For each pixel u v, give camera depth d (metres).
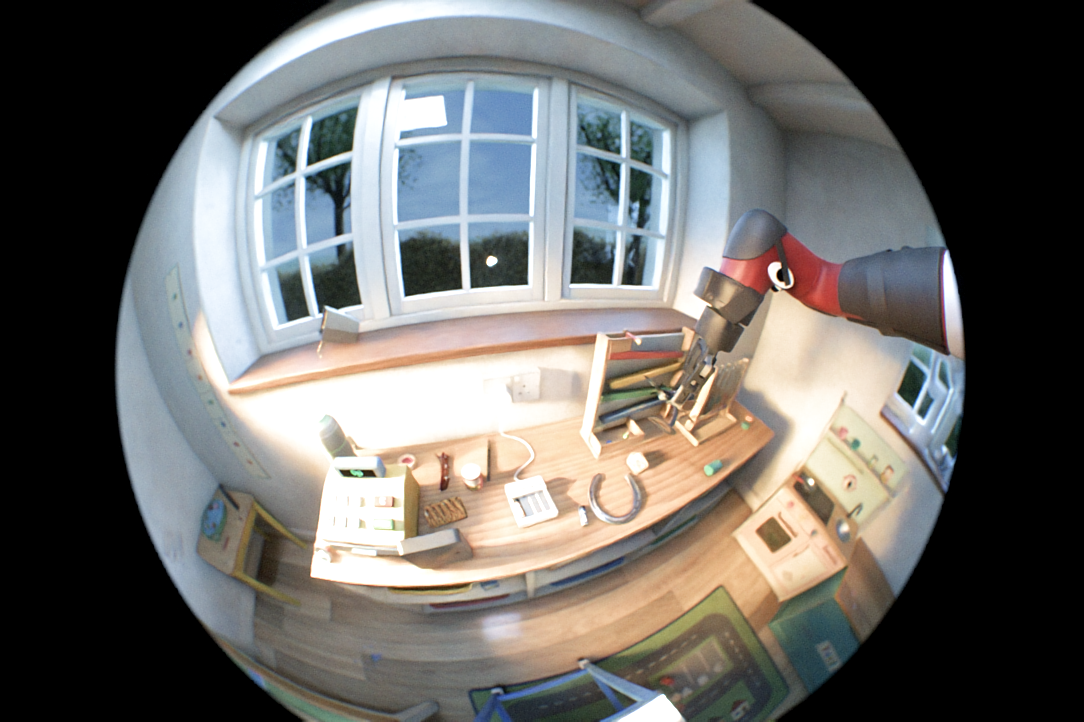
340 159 0.351
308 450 0.519
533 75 0.364
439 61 0.249
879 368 0.299
